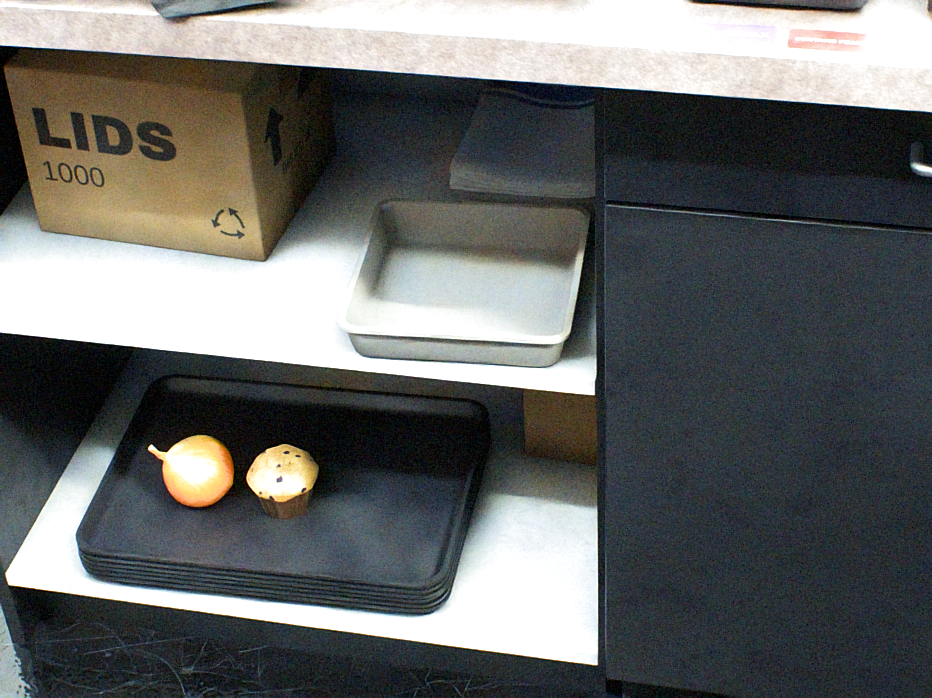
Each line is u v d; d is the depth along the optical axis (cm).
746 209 152.4
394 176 198.5
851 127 145.4
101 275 186.6
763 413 165.4
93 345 224.3
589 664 201.6
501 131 191.6
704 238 155.1
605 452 172.7
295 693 205.9
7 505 205.1
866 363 159.4
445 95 210.6
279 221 188.9
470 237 187.2
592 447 214.0
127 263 188.0
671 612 183.8
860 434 164.4
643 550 179.3
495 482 214.4
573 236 185.2
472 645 196.2
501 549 205.7
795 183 149.8
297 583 197.0
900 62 132.0
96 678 208.9
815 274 154.9
